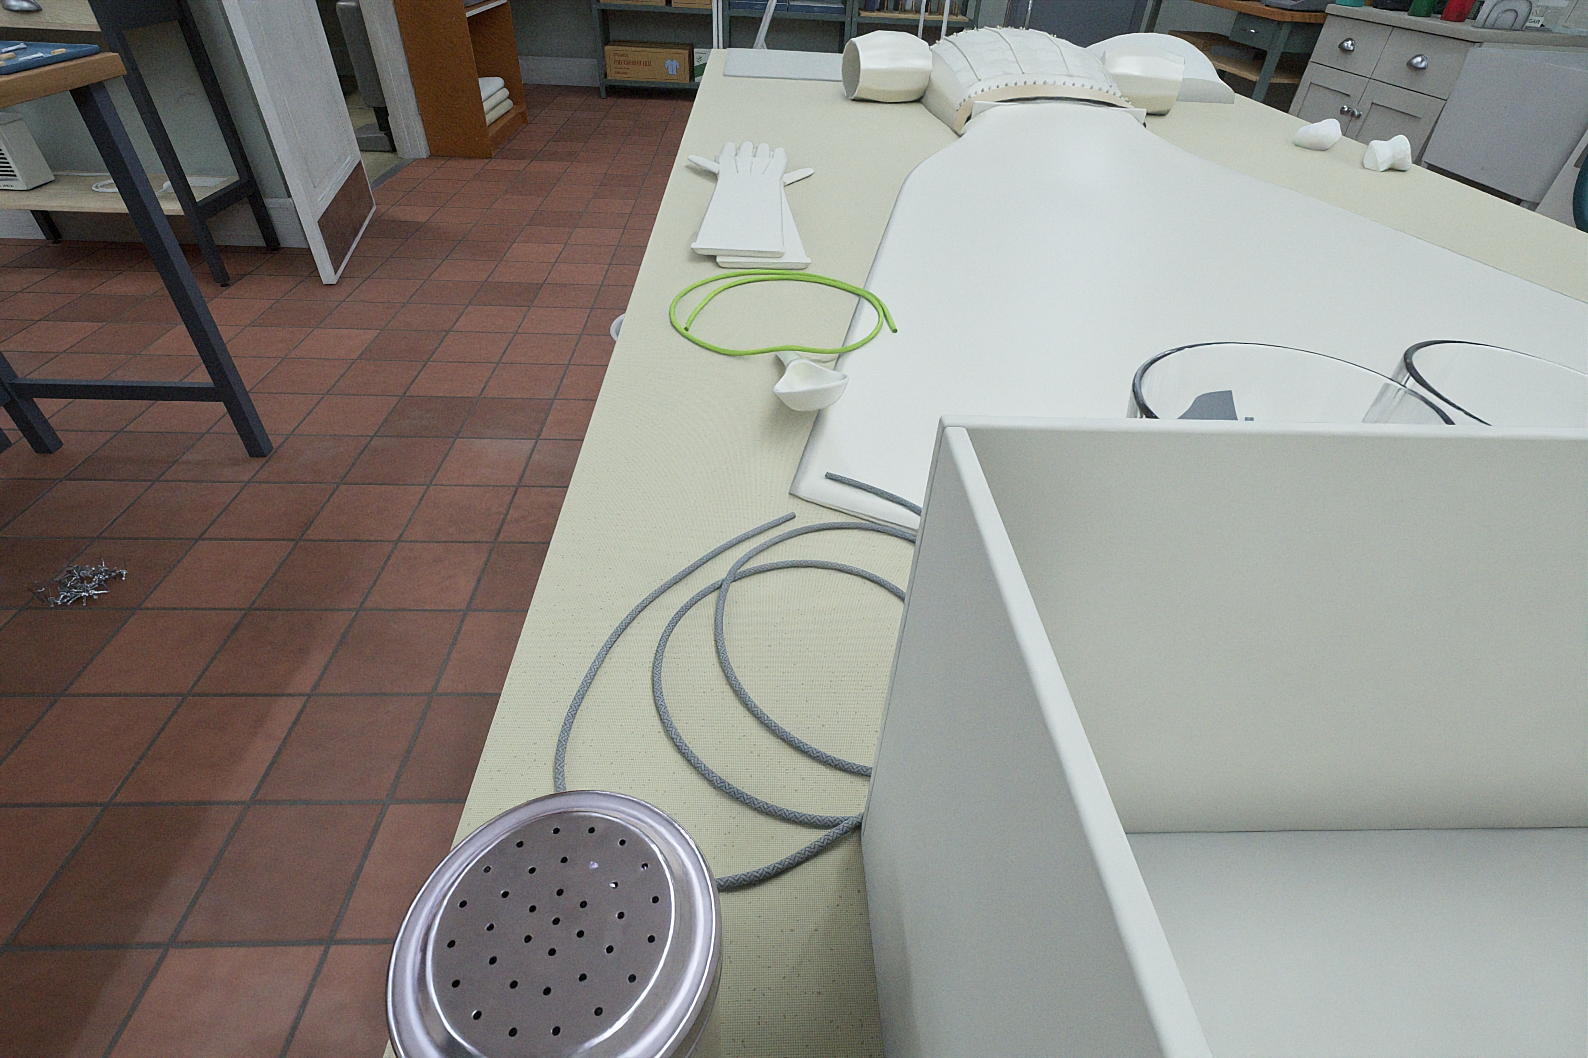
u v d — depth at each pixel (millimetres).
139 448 1885
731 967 238
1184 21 5249
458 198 3505
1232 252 779
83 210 2464
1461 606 203
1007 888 117
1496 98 2418
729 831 273
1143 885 85
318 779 1217
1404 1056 223
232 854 1118
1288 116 1402
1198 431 164
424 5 3621
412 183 3647
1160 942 81
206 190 2628
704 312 615
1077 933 92
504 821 175
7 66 1211
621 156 4201
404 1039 141
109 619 1454
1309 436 166
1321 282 724
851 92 1337
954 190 906
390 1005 146
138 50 2541
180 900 1065
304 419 2023
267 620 1471
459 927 153
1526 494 179
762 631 349
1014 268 715
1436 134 2640
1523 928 254
